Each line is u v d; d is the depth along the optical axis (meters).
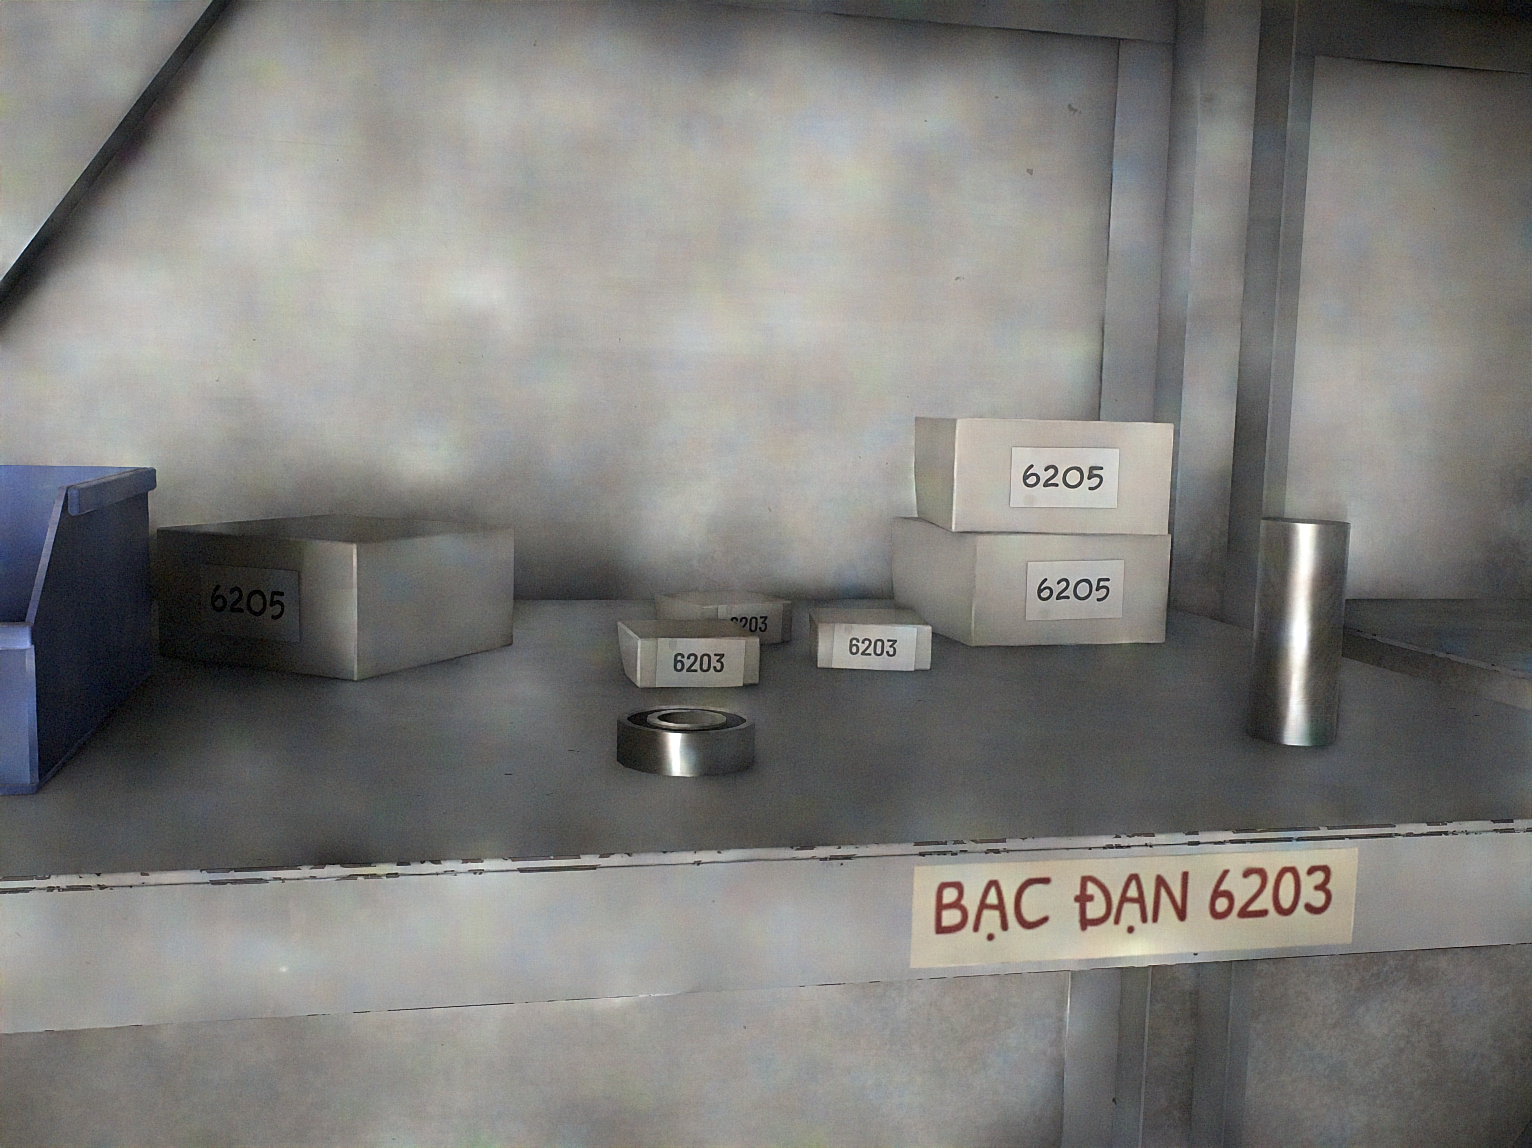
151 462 0.715
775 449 0.779
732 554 0.781
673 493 0.771
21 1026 0.301
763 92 0.756
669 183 0.752
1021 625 0.632
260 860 0.312
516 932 0.320
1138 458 0.631
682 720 0.420
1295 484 0.845
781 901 0.332
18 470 0.497
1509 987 0.917
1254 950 0.360
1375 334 0.845
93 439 0.708
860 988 0.825
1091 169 0.798
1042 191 0.794
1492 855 0.371
